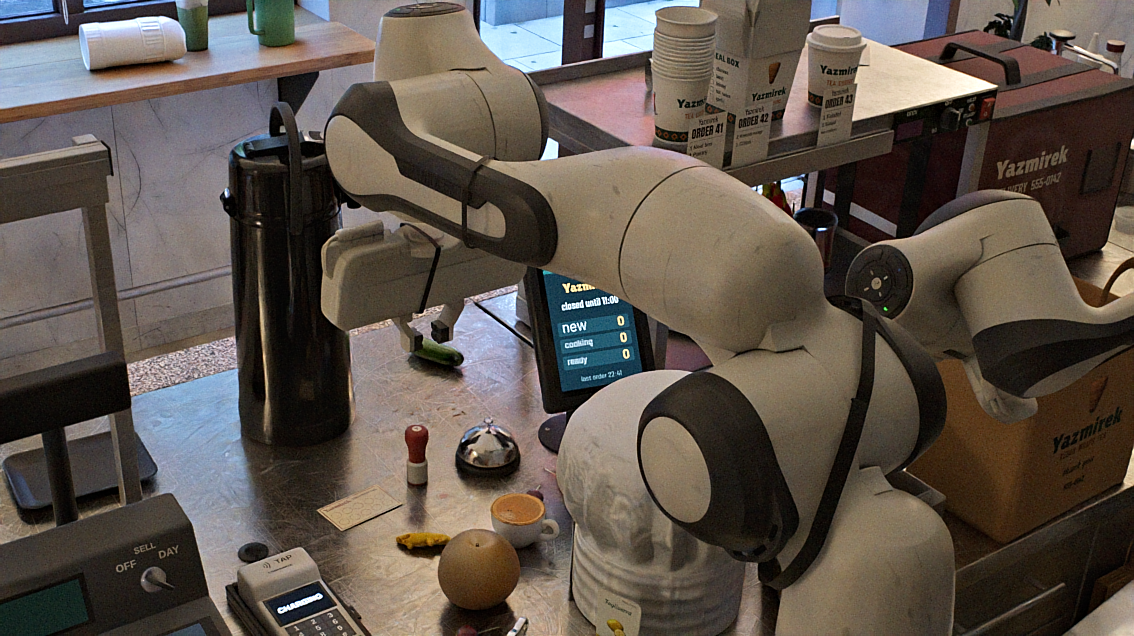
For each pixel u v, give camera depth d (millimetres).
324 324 1809
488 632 1564
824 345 906
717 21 1862
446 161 1017
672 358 2025
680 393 866
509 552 1572
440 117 1090
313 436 1868
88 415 1362
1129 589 1834
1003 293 1197
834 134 1930
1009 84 2352
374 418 1943
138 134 3640
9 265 3588
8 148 3463
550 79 2046
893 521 861
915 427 919
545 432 1918
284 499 1770
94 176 1367
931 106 2035
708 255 893
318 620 1520
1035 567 1826
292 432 1857
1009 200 1222
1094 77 2401
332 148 1097
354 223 4132
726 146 1851
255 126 3820
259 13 3568
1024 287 1191
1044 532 1775
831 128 1922
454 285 1306
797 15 1845
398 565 1662
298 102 3735
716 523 858
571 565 1622
